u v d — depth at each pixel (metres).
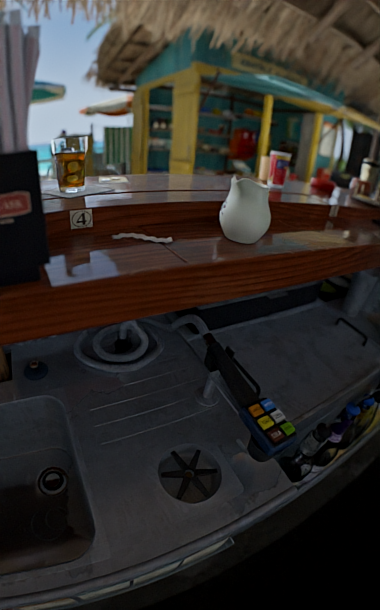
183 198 0.500
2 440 0.618
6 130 0.201
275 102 3.724
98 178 0.722
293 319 0.824
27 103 0.208
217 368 0.498
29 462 0.650
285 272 0.384
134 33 2.243
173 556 0.323
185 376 0.630
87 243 0.401
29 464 0.645
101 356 0.671
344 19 0.912
